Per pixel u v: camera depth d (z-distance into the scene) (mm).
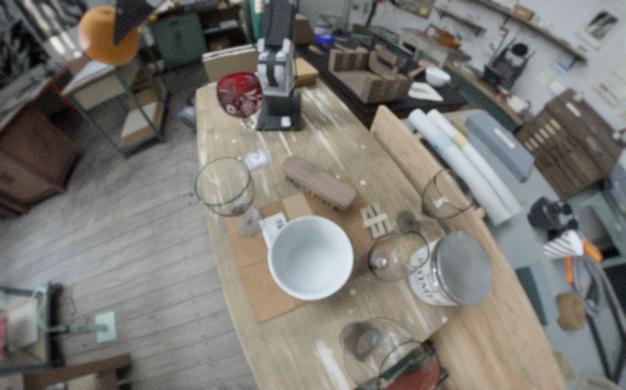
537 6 794
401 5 2100
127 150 1529
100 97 927
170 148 1571
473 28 1477
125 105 1947
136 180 1363
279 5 295
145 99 1603
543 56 996
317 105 563
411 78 569
